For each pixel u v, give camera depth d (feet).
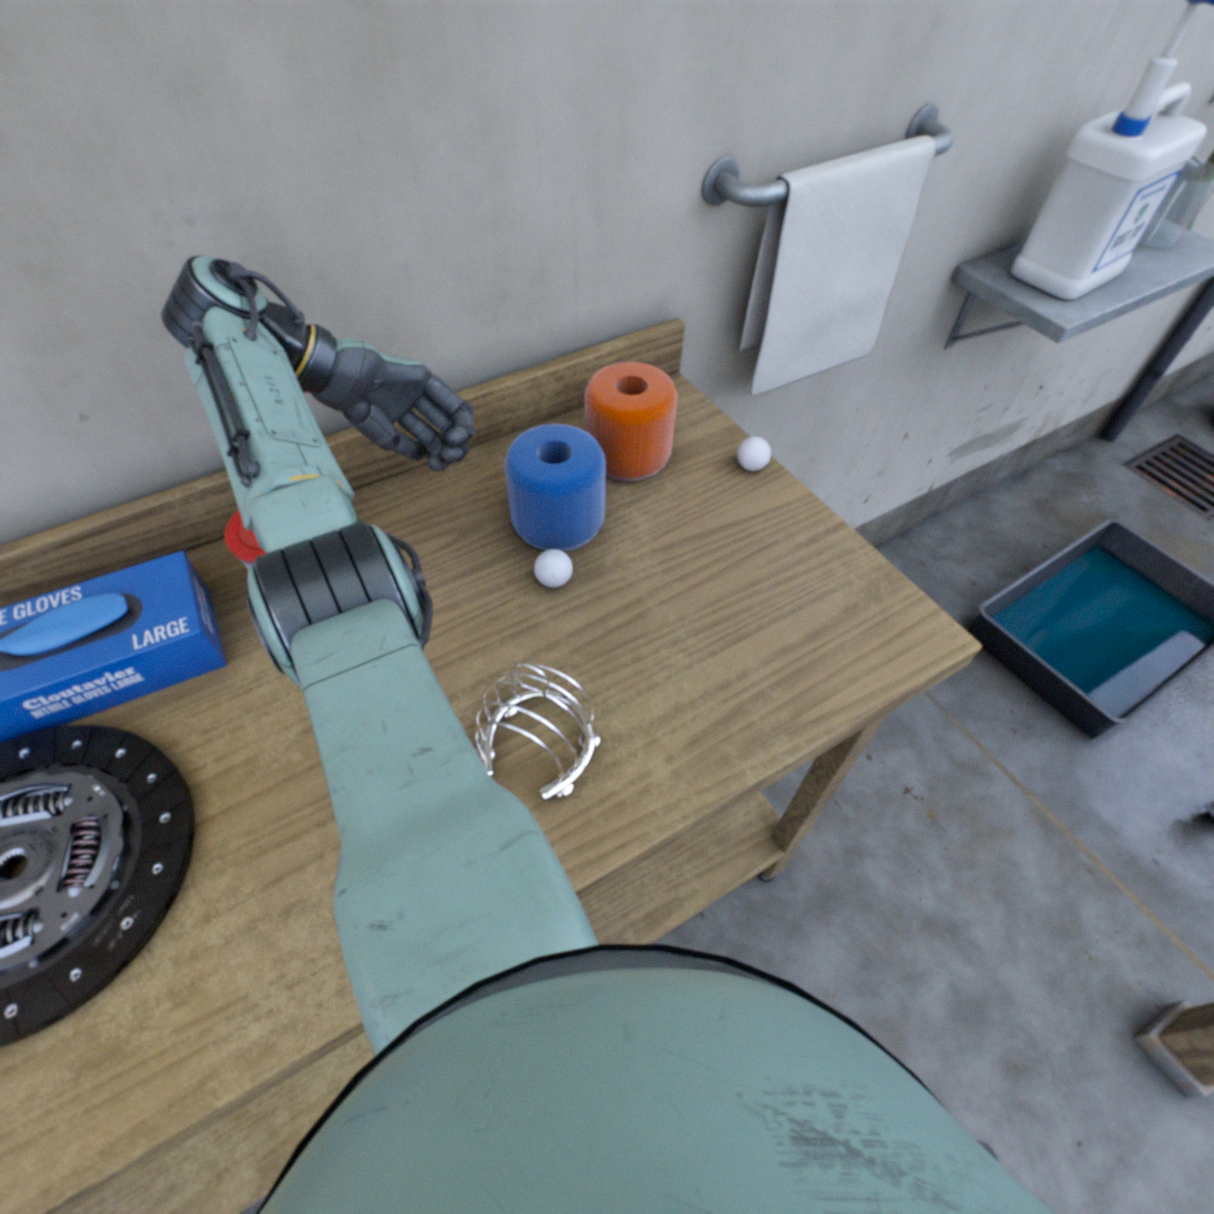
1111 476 7.385
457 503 3.013
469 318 2.909
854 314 3.727
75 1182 1.678
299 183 2.269
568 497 2.599
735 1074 0.324
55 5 1.743
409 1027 0.474
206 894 2.066
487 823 0.941
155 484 2.716
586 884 2.095
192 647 2.389
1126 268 4.337
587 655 2.565
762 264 3.341
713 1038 0.344
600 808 2.228
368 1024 0.788
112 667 2.298
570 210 2.808
